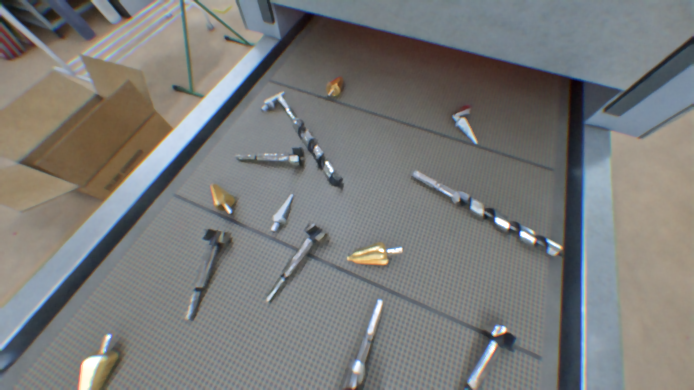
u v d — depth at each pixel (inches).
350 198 15.40
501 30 14.56
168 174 16.32
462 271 13.42
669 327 41.94
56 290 12.69
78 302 12.74
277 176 16.12
